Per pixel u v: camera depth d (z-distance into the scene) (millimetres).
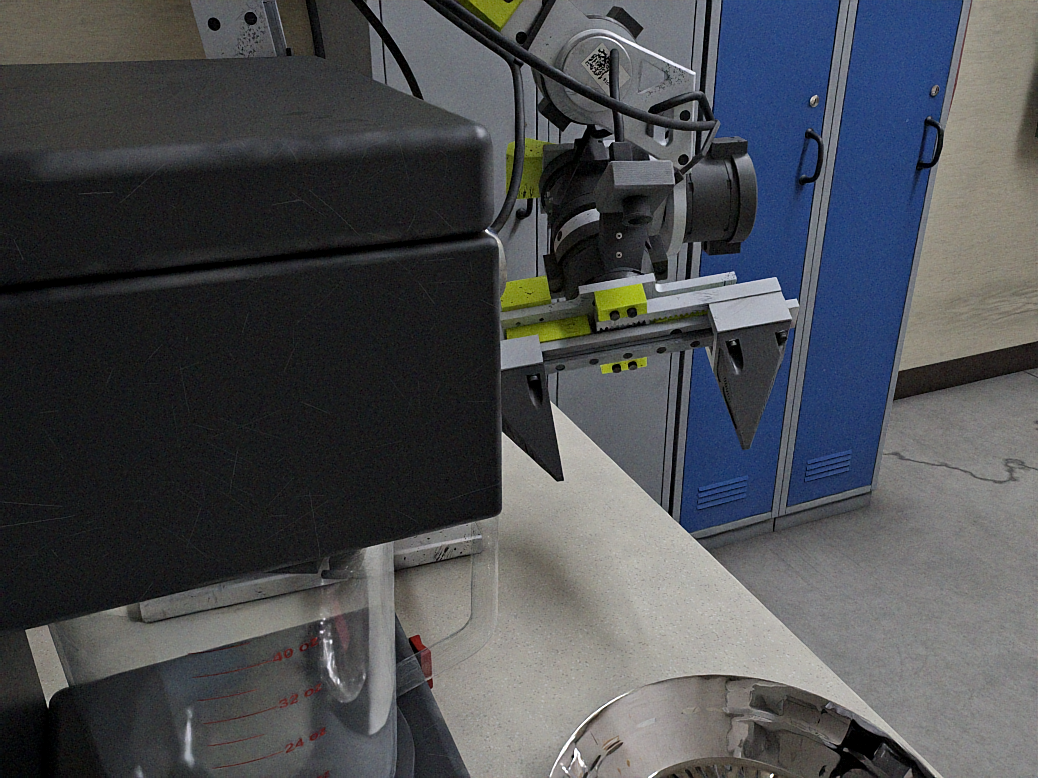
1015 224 2736
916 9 1739
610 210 511
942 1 1755
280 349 217
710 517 2068
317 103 247
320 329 219
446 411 242
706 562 595
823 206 1840
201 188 196
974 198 2626
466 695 489
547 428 498
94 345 200
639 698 450
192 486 222
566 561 597
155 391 209
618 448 1879
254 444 224
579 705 482
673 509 2012
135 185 190
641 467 1925
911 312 2711
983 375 2952
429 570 590
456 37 1417
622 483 685
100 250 193
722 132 1676
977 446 2563
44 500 209
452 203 220
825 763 435
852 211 1875
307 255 214
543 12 511
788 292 1894
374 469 240
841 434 2132
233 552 234
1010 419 2709
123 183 189
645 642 526
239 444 222
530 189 621
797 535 2175
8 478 204
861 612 1919
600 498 666
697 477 2002
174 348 207
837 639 1844
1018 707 1678
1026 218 2744
